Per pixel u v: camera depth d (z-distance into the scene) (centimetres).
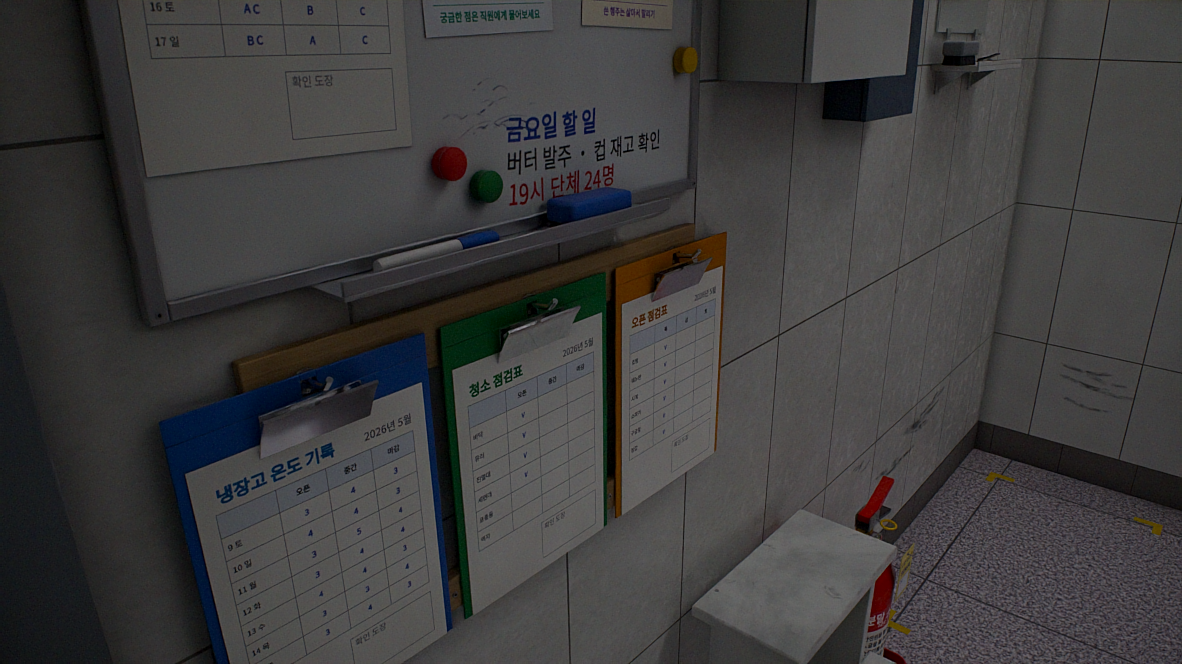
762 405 126.9
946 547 202.3
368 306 66.3
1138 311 209.5
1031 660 164.1
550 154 76.8
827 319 138.9
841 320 143.8
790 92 111.4
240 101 53.2
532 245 70.6
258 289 57.0
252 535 60.4
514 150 73.2
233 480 58.2
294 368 60.9
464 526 78.3
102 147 48.4
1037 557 197.2
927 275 175.9
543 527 87.7
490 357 75.6
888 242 153.1
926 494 218.4
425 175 66.3
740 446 124.3
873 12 97.4
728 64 95.5
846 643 135.5
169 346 54.4
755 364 121.8
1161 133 195.2
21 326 47.2
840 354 147.1
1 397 41.7
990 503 221.0
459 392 73.6
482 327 74.1
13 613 44.4
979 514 216.0
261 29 53.1
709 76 95.8
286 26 54.4
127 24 46.8
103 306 50.6
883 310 159.3
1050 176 215.4
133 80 47.8
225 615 60.1
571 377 85.5
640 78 84.4
